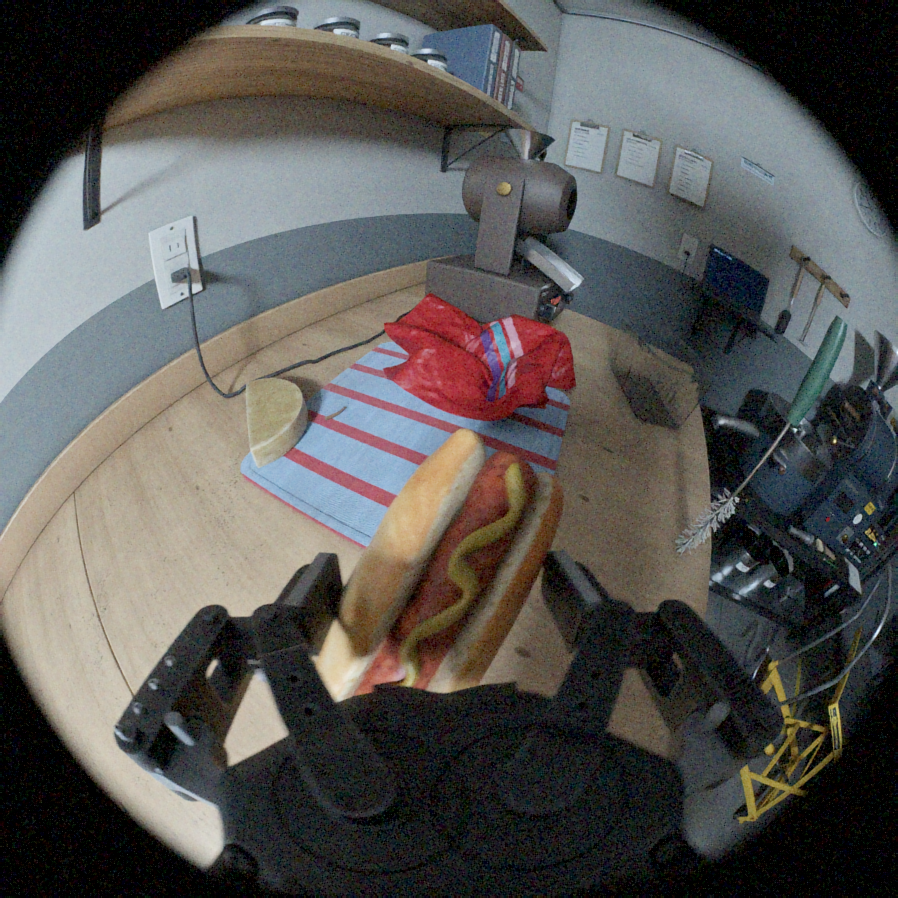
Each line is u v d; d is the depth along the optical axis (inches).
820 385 4.12
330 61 4.88
